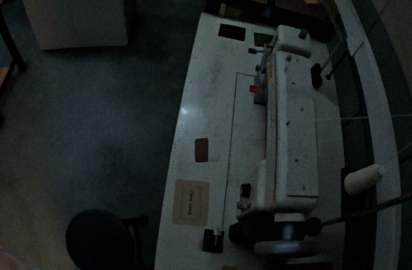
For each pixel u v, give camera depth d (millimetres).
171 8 2080
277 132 497
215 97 810
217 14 1009
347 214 490
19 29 1793
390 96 585
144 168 1457
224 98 814
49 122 1469
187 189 672
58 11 1385
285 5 937
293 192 429
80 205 1288
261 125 790
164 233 612
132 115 1590
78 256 772
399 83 545
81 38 1673
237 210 637
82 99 1583
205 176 697
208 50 892
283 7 928
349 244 637
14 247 1030
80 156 1416
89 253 790
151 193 1400
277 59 576
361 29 720
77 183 1341
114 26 1618
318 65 845
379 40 642
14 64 1449
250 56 909
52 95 1557
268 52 658
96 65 1717
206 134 752
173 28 1969
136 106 1622
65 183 1324
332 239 658
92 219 854
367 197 620
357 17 752
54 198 1267
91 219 853
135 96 1652
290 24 1592
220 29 947
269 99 585
